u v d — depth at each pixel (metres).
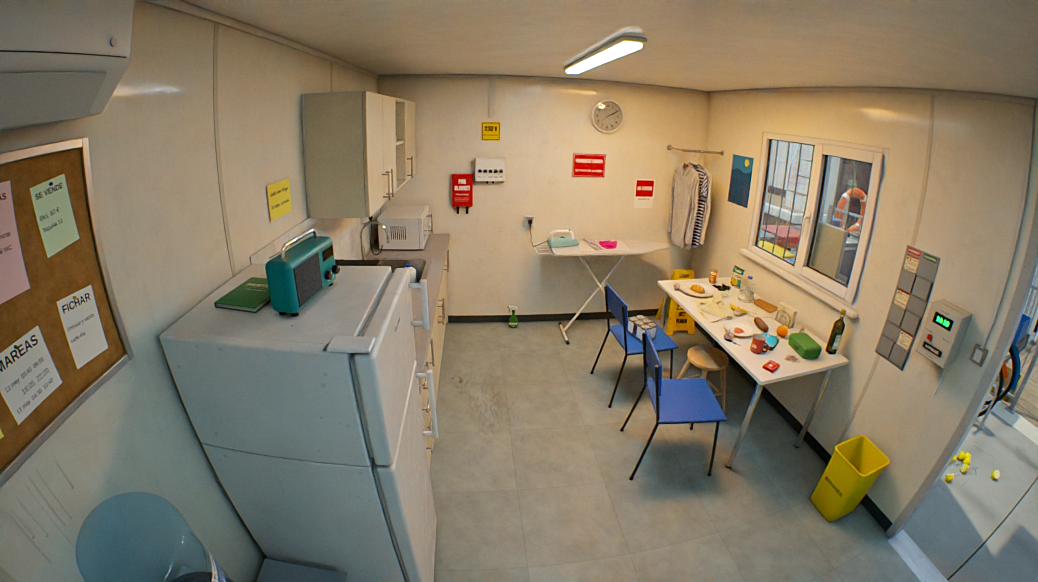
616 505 1.850
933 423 1.185
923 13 0.591
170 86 0.836
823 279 2.156
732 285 3.003
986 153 1.016
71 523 0.336
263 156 1.427
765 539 1.475
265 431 0.864
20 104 0.293
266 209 1.467
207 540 0.776
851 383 1.832
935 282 1.332
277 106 1.516
